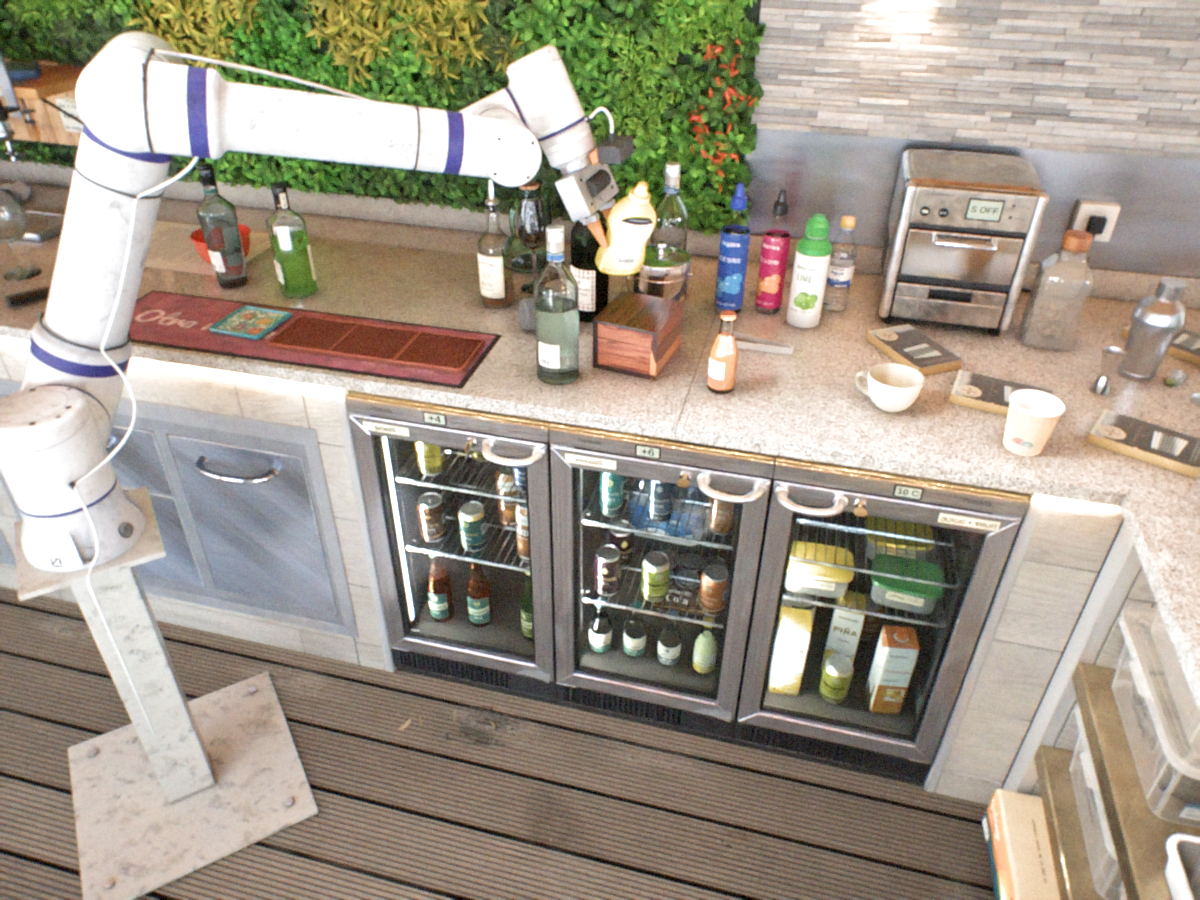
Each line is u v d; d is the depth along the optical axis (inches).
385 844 75.22
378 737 84.31
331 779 80.42
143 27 91.38
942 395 67.80
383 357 70.98
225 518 83.93
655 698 82.07
